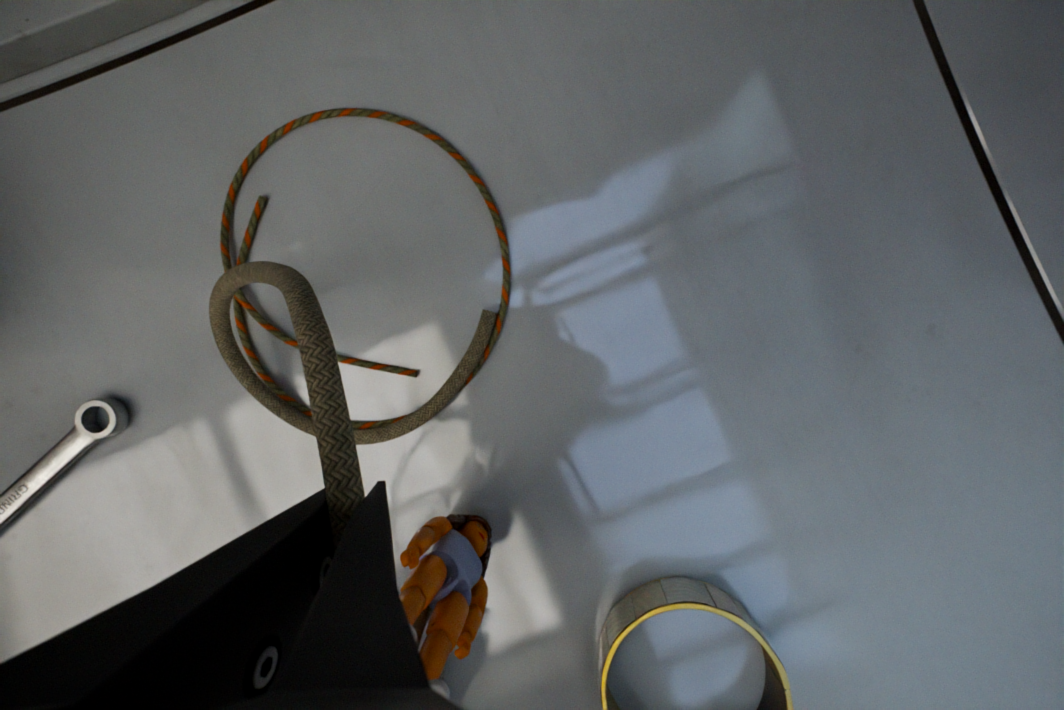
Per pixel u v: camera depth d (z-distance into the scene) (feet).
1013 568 0.807
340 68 0.846
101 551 0.881
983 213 0.799
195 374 0.868
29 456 0.885
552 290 0.835
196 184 0.862
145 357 0.872
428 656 0.549
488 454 0.845
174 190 0.864
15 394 0.884
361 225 0.849
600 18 0.823
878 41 0.803
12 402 0.884
